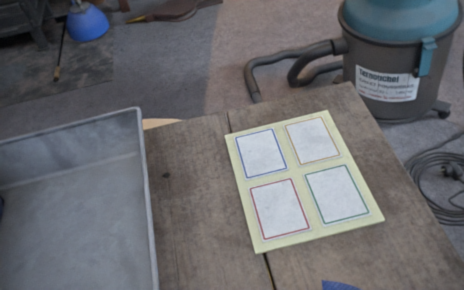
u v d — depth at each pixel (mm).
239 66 1932
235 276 379
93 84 1989
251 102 1761
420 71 1308
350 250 381
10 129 1861
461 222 1279
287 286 367
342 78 1687
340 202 410
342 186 422
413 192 411
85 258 409
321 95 519
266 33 2075
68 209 452
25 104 1965
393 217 396
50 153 475
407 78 1358
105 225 432
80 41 2210
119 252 409
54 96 1975
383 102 1446
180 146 495
